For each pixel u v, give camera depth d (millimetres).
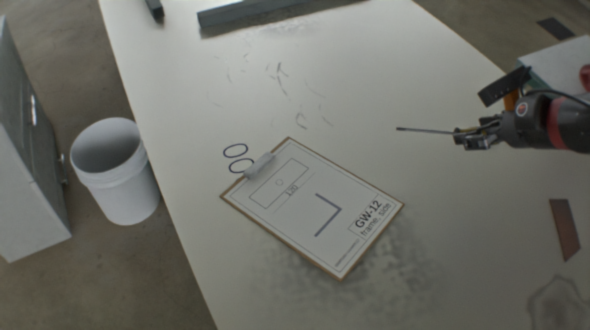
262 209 921
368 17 1396
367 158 1007
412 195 936
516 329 724
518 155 997
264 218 907
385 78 1190
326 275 824
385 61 1240
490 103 703
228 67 1244
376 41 1305
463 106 1111
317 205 923
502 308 755
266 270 835
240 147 1042
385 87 1165
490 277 800
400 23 1371
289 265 840
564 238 835
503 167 975
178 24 1413
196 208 933
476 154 1004
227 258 854
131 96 1182
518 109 673
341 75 1203
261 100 1147
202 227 902
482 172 968
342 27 1359
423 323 751
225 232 893
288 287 811
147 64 1275
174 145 1055
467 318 750
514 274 799
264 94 1162
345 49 1281
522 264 811
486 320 743
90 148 1816
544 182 941
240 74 1221
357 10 1426
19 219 1623
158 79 1224
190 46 1323
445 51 1269
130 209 1801
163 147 1052
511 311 749
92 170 1857
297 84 1183
